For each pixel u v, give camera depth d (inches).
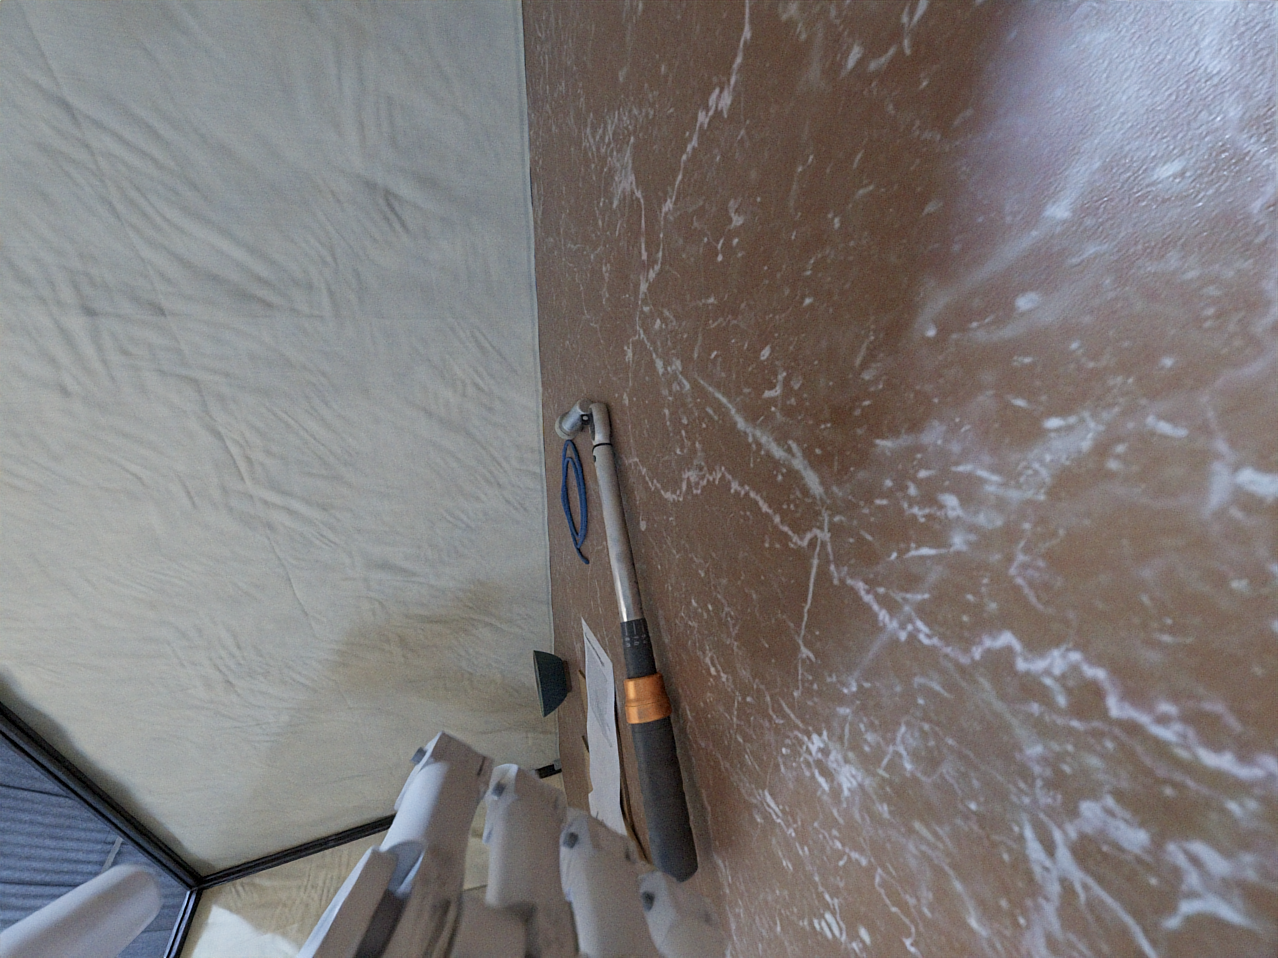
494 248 22.02
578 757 31.88
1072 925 3.33
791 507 5.84
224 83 16.47
